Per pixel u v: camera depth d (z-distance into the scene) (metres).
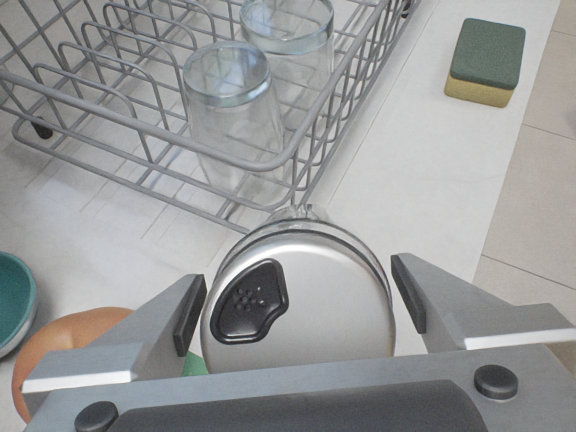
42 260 0.381
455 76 0.450
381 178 0.420
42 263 0.380
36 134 0.456
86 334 0.269
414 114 0.462
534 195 1.509
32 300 0.324
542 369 0.070
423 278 0.119
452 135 0.446
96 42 0.530
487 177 0.419
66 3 0.570
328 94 0.303
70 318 0.282
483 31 0.479
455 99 0.472
